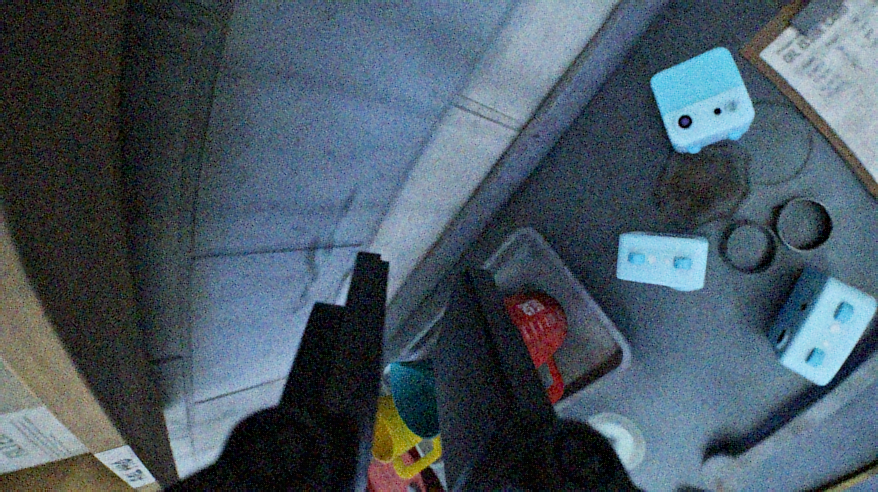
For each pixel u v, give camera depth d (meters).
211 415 0.615
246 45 0.187
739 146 0.319
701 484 0.347
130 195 0.208
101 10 0.066
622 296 0.429
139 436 0.112
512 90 0.367
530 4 0.280
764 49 0.283
